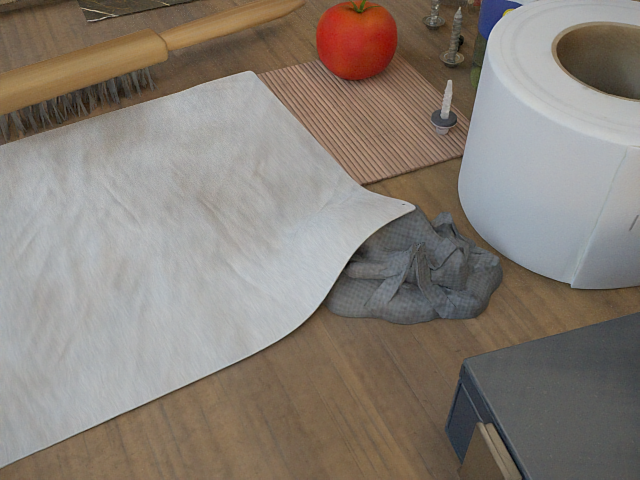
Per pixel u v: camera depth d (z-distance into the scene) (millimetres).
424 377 363
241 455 331
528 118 356
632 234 372
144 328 380
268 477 323
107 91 539
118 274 407
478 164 413
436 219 405
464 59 587
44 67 495
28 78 485
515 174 382
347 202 420
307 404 351
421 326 387
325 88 546
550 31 399
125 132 504
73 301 393
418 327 386
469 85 559
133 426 341
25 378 357
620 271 394
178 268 411
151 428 340
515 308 397
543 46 388
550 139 352
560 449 270
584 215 370
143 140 498
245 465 327
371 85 550
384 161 483
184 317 386
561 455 268
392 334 383
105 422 342
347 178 466
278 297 394
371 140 500
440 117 502
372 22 518
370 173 474
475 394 294
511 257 417
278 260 412
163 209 447
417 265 368
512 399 285
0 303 391
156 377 358
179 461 328
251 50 592
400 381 361
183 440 336
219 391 356
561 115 345
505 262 422
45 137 499
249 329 381
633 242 376
